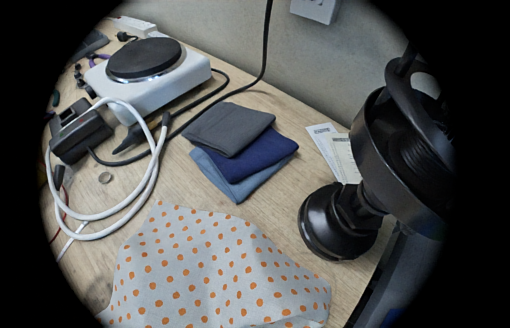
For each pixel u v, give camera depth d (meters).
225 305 0.179
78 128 0.260
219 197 0.263
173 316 0.167
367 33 0.230
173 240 0.221
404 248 0.257
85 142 0.280
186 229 0.233
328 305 0.181
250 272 0.183
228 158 0.272
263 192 0.269
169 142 0.312
